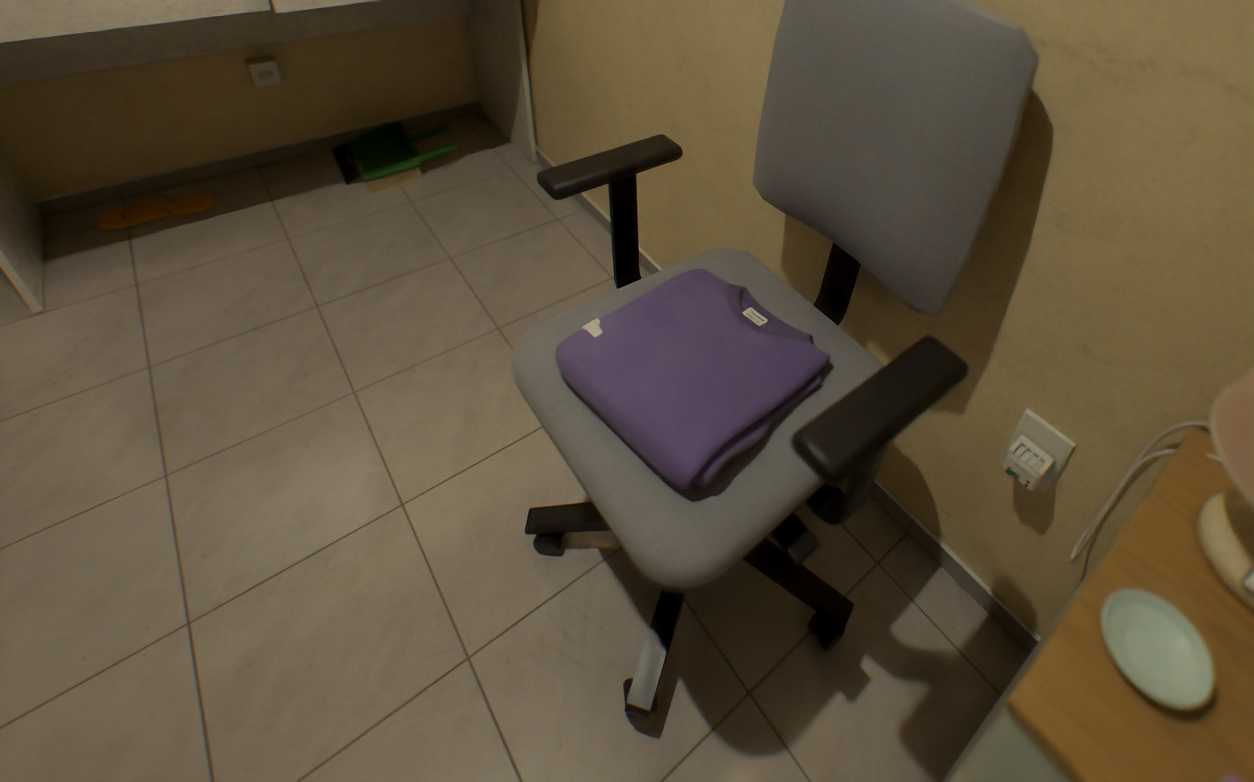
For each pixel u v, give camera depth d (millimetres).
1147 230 745
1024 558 1049
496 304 1638
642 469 801
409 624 1048
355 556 1123
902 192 880
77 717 916
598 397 830
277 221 1816
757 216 1325
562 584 1119
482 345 1527
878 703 1021
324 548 1130
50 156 1694
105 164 1776
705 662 1044
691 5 1277
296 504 1186
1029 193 844
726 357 901
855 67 907
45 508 1139
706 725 977
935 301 894
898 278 919
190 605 1040
